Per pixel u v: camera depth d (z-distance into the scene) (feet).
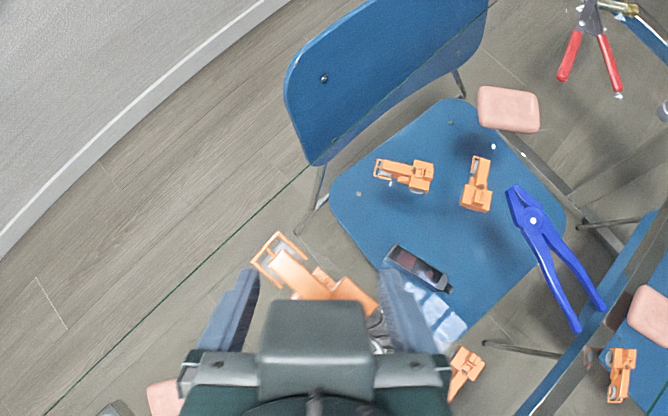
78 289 4.190
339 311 0.427
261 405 0.359
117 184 4.494
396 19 1.950
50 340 4.045
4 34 2.647
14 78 3.009
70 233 4.363
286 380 0.354
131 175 4.515
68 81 3.521
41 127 3.634
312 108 1.969
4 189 3.745
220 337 0.565
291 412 0.320
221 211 4.364
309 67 1.789
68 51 3.281
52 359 3.988
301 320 0.409
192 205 4.393
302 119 1.960
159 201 4.420
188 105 4.717
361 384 0.354
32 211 4.251
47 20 2.885
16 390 3.892
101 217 4.398
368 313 0.798
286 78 1.744
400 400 0.387
